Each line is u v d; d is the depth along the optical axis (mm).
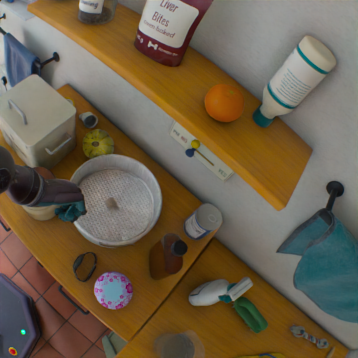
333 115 411
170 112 415
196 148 639
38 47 840
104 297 561
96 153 719
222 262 907
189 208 819
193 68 465
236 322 827
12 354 862
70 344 1213
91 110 855
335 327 854
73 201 463
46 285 1317
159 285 692
